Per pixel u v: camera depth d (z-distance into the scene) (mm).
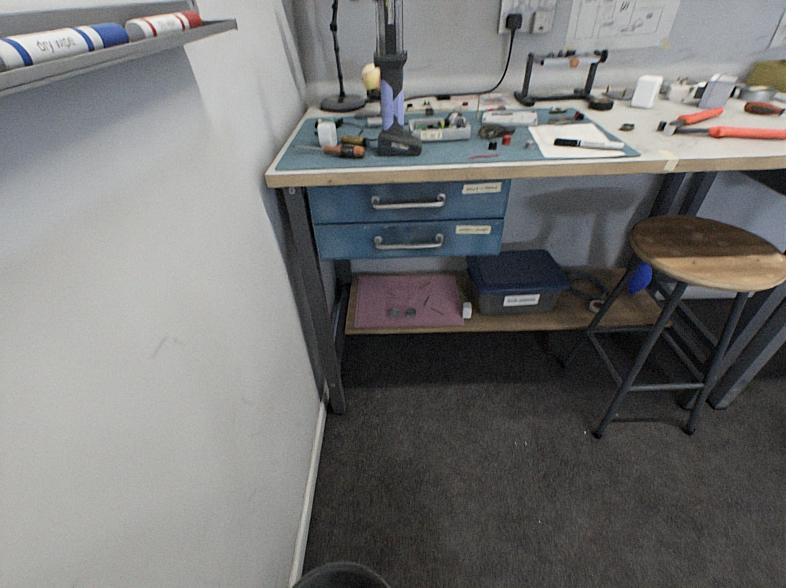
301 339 1080
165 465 453
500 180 785
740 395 1325
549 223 1506
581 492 1100
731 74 1176
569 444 1214
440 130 837
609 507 1066
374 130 944
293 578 918
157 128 455
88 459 343
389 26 662
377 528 1051
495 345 1555
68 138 331
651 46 1132
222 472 593
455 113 981
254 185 757
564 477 1135
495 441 1233
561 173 746
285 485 902
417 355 1531
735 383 1200
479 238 872
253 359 729
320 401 1302
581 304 1415
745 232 988
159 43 332
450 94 1191
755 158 723
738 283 833
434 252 897
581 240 1553
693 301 1706
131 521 395
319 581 765
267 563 773
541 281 1312
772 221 1488
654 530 1018
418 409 1338
